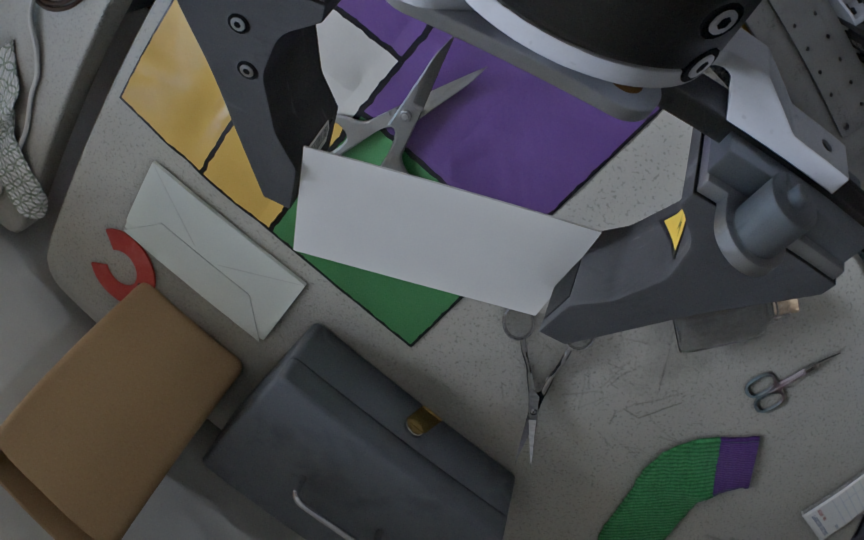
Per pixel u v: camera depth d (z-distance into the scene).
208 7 0.128
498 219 0.173
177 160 0.542
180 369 0.581
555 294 0.190
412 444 0.563
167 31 0.483
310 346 0.560
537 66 0.098
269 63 0.140
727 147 0.114
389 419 0.565
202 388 0.583
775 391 0.508
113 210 0.588
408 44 0.448
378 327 0.576
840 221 0.115
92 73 0.551
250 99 0.150
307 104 0.167
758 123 0.111
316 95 0.170
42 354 0.623
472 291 0.206
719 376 0.519
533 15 0.086
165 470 0.505
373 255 0.198
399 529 0.578
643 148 0.446
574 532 0.651
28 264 0.675
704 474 0.567
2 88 0.539
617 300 0.162
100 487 0.451
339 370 0.564
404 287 0.548
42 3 0.489
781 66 0.620
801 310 0.472
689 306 0.152
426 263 0.197
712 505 0.591
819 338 0.478
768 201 0.106
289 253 0.561
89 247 0.620
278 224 0.547
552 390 0.565
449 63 0.449
